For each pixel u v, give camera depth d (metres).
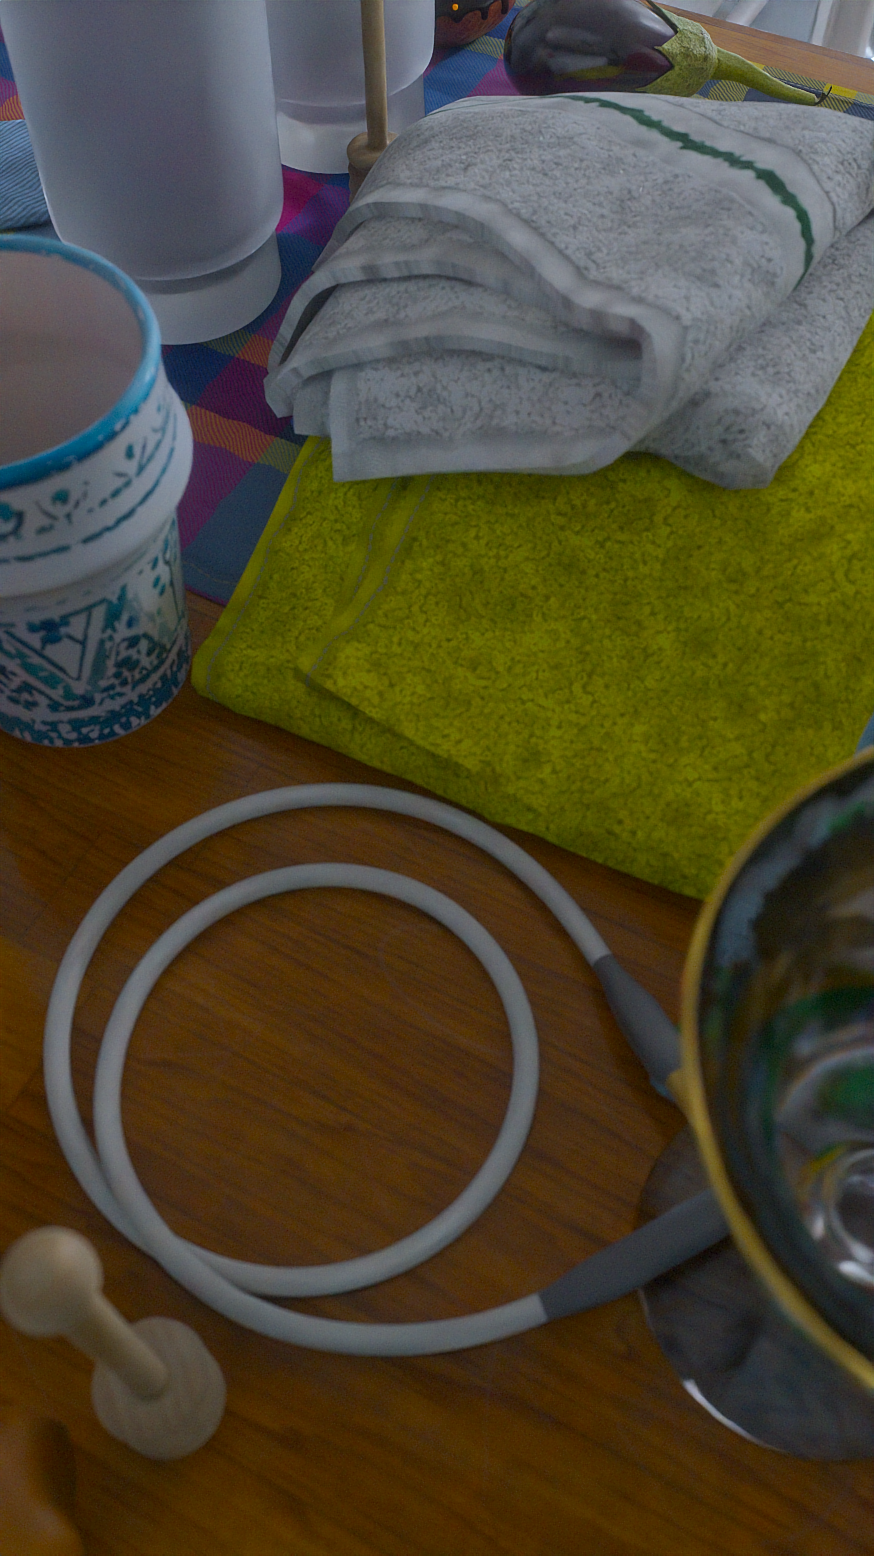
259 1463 0.252
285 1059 0.295
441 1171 0.282
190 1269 0.261
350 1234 0.275
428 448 0.328
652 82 0.469
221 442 0.397
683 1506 0.249
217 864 0.321
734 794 0.300
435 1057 0.295
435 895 0.311
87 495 0.266
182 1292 0.268
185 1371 0.236
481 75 0.502
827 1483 0.251
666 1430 0.256
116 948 0.309
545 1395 0.259
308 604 0.351
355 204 0.377
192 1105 0.289
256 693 0.335
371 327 0.336
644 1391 0.259
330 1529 0.246
